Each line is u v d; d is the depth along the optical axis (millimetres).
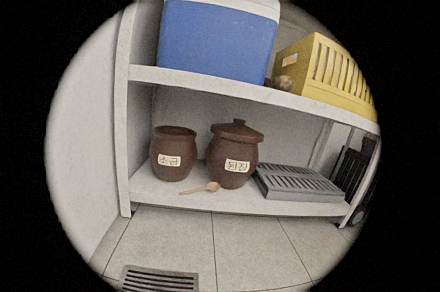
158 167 516
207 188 528
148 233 460
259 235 531
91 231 345
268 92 387
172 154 491
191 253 424
